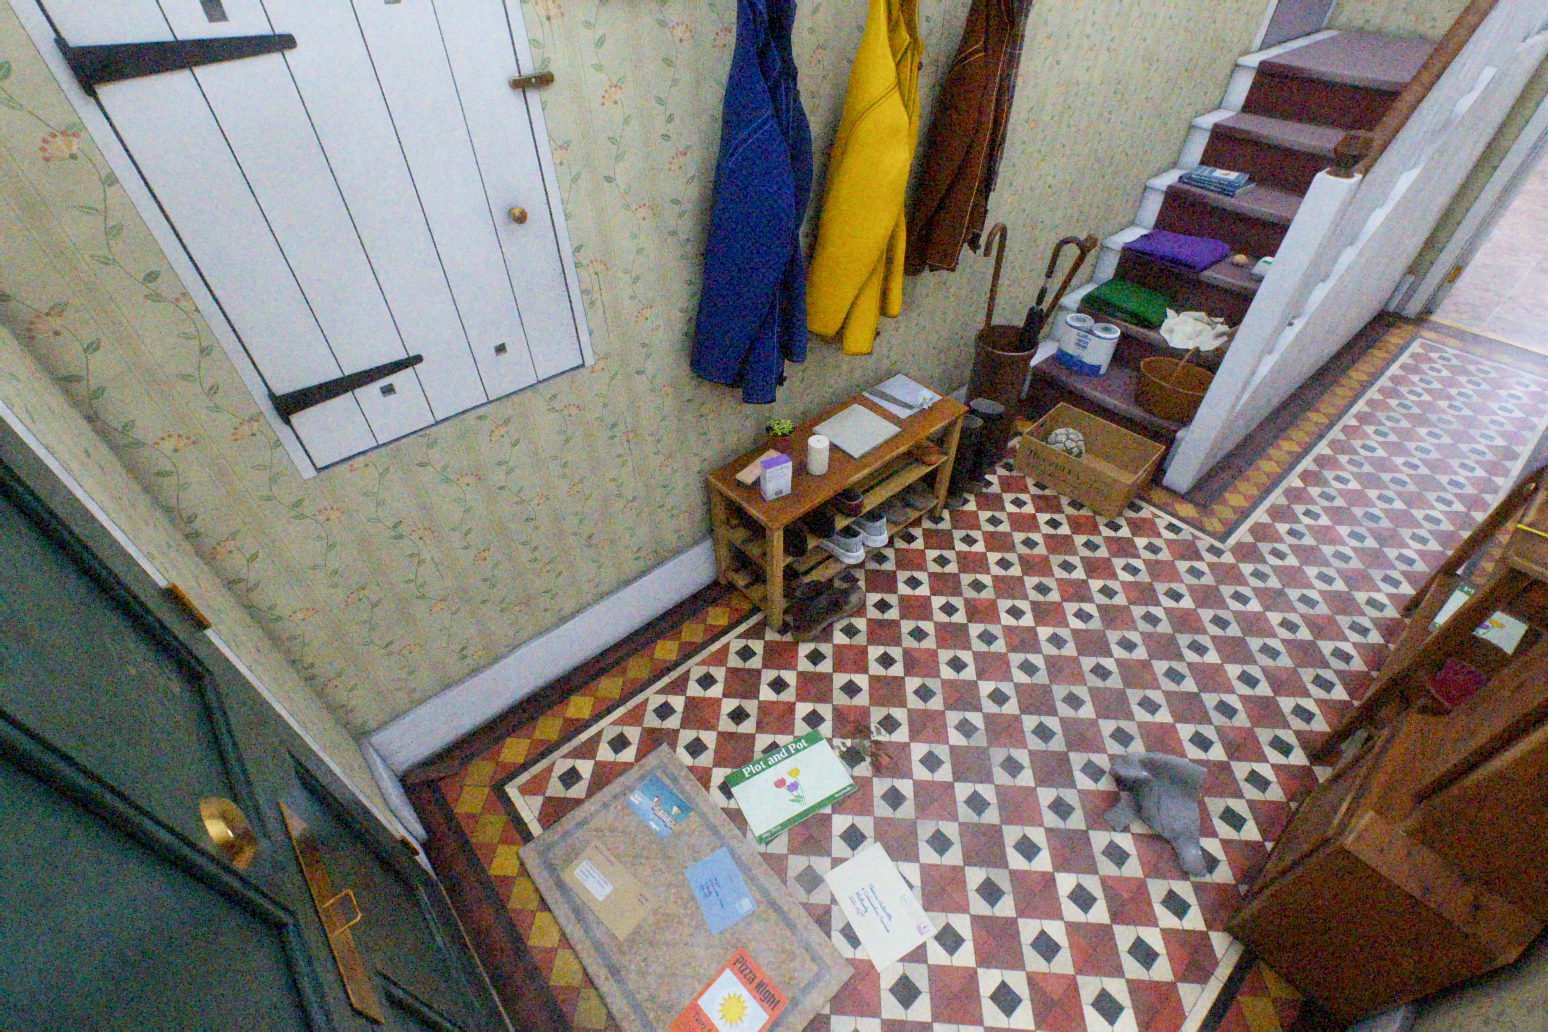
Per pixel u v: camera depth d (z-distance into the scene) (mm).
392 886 1257
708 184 1536
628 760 1872
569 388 1573
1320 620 2204
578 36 1207
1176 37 2511
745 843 1707
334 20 989
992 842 1713
